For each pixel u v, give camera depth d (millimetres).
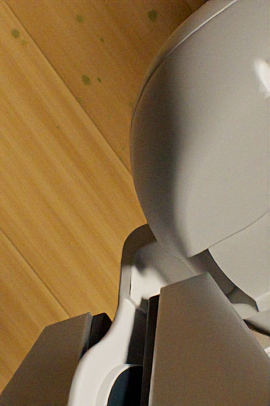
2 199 282
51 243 287
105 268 290
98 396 101
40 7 266
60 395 106
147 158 108
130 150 114
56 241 287
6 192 282
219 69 100
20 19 267
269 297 120
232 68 99
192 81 102
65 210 284
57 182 282
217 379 96
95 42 270
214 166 103
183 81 103
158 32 270
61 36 269
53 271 290
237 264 116
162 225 111
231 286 124
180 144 103
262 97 98
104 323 115
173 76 105
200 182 105
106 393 101
